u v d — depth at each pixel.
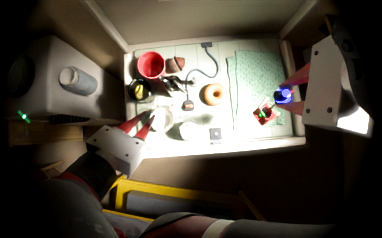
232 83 0.686
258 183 1.427
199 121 0.681
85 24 0.599
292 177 1.416
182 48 0.713
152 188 1.252
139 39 0.742
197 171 1.462
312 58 0.199
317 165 1.412
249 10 0.593
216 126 0.676
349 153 1.279
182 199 1.202
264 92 0.674
